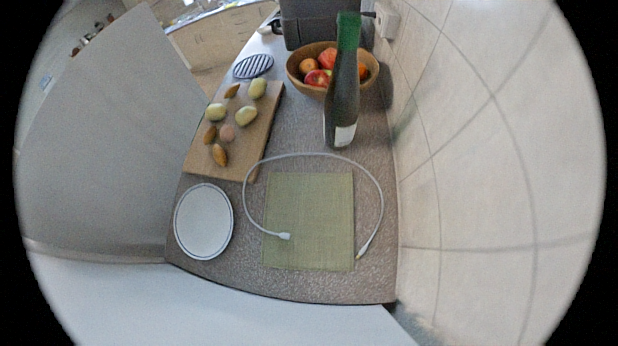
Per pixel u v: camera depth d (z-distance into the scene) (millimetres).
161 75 423
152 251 398
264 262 326
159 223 458
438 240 193
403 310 237
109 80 223
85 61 122
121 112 294
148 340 60
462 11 100
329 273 312
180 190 413
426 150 255
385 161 402
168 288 198
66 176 126
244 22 1508
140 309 101
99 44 143
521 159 73
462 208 155
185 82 556
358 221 352
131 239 320
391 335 149
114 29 167
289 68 434
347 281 301
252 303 253
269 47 673
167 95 475
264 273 319
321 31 501
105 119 241
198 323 137
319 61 454
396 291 276
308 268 316
